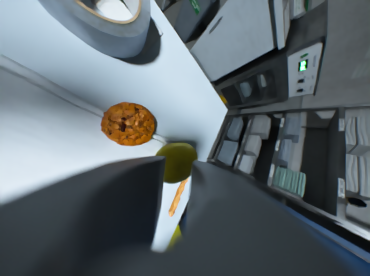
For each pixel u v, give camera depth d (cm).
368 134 61.0
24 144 8.4
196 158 14.2
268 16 59.8
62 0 6.5
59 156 9.8
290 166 102.3
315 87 74.7
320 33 55.2
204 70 129.1
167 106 17.2
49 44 8.7
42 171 9.1
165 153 12.4
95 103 11.2
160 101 16.3
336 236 44.0
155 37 14.6
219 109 27.2
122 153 13.4
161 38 15.3
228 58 95.6
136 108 12.6
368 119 63.9
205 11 76.1
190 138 21.3
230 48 86.8
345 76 94.2
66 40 9.3
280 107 143.9
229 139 165.0
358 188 55.4
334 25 73.3
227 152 135.4
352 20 67.8
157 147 16.6
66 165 10.1
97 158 11.7
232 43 82.6
